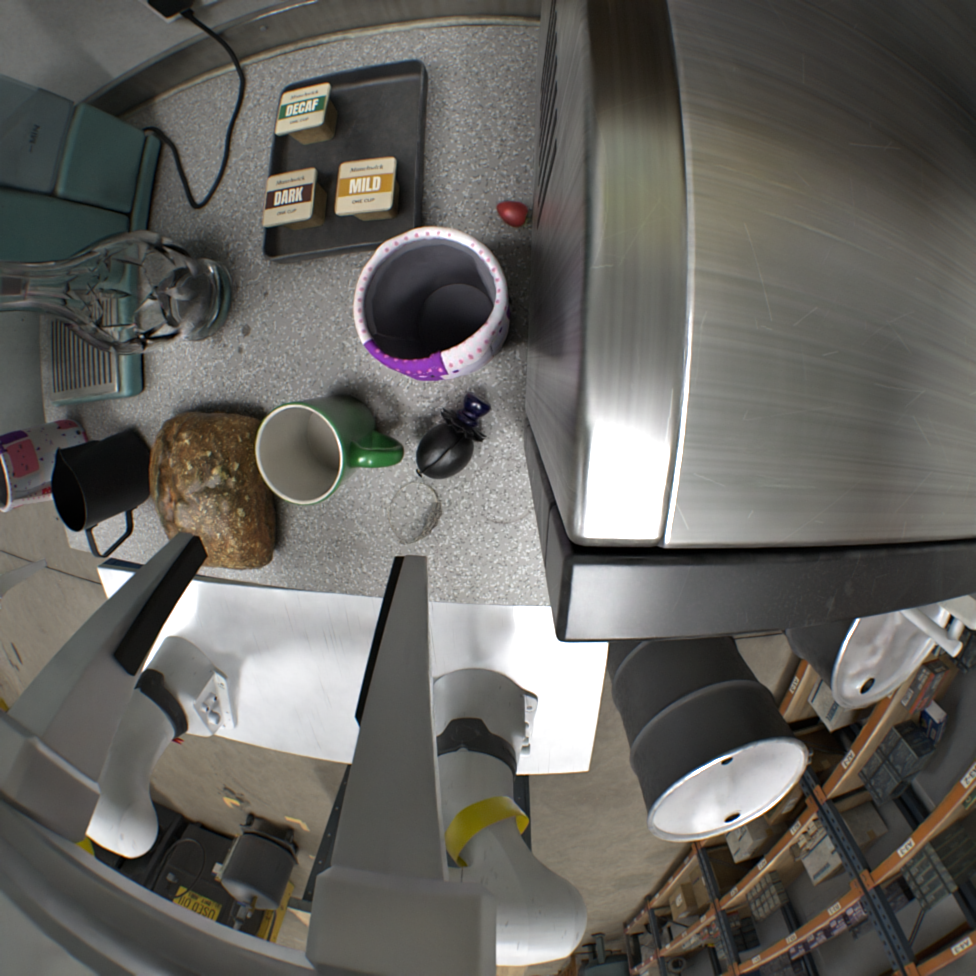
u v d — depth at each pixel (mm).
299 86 266
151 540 430
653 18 63
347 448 305
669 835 882
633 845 2031
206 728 565
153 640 56
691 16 61
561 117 117
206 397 379
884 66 55
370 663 55
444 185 324
